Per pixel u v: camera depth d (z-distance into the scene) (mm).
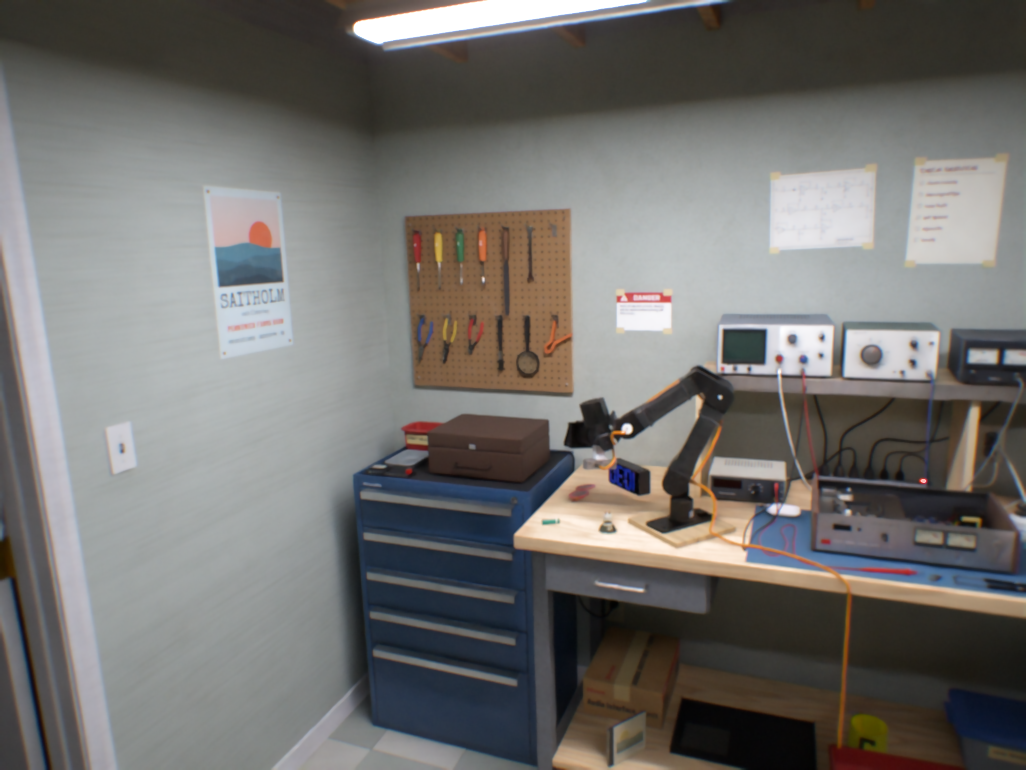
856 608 2323
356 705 2674
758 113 2141
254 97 2054
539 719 2079
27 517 1551
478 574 2278
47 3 1491
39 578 1578
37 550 1561
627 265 2374
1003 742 1919
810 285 2182
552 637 2043
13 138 1440
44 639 1603
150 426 1777
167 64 1774
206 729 1996
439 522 2293
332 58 2377
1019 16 1871
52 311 1532
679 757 2083
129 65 1676
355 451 2606
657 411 1869
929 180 2015
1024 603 1510
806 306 2198
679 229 2290
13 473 1523
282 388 2223
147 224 1742
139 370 1740
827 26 2032
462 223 2536
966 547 1625
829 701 2306
